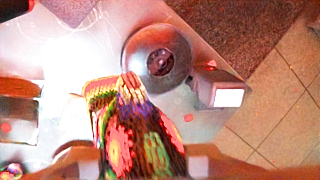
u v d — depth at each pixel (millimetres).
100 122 132
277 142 1909
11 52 408
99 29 438
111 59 463
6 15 322
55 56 433
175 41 448
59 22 415
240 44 1514
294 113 1854
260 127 1798
